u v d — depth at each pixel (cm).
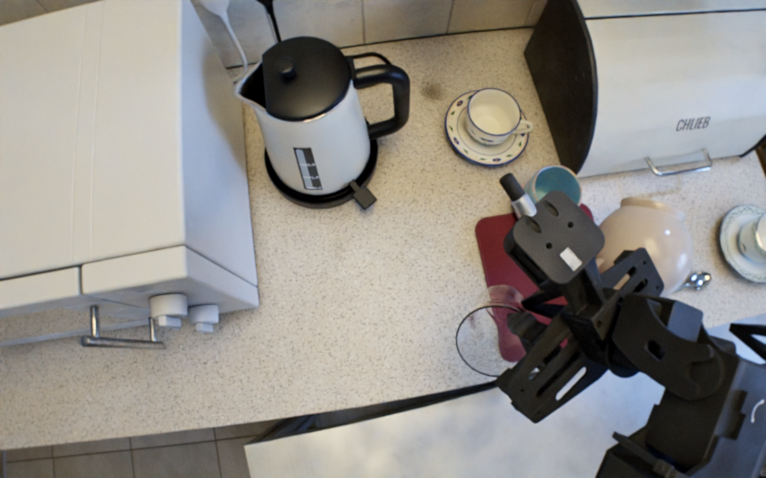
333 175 59.6
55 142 40.5
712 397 17.7
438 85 71.9
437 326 62.9
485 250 65.1
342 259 65.2
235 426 144.1
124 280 37.4
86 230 38.3
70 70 42.5
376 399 60.6
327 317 63.2
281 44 48.6
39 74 42.5
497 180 67.9
